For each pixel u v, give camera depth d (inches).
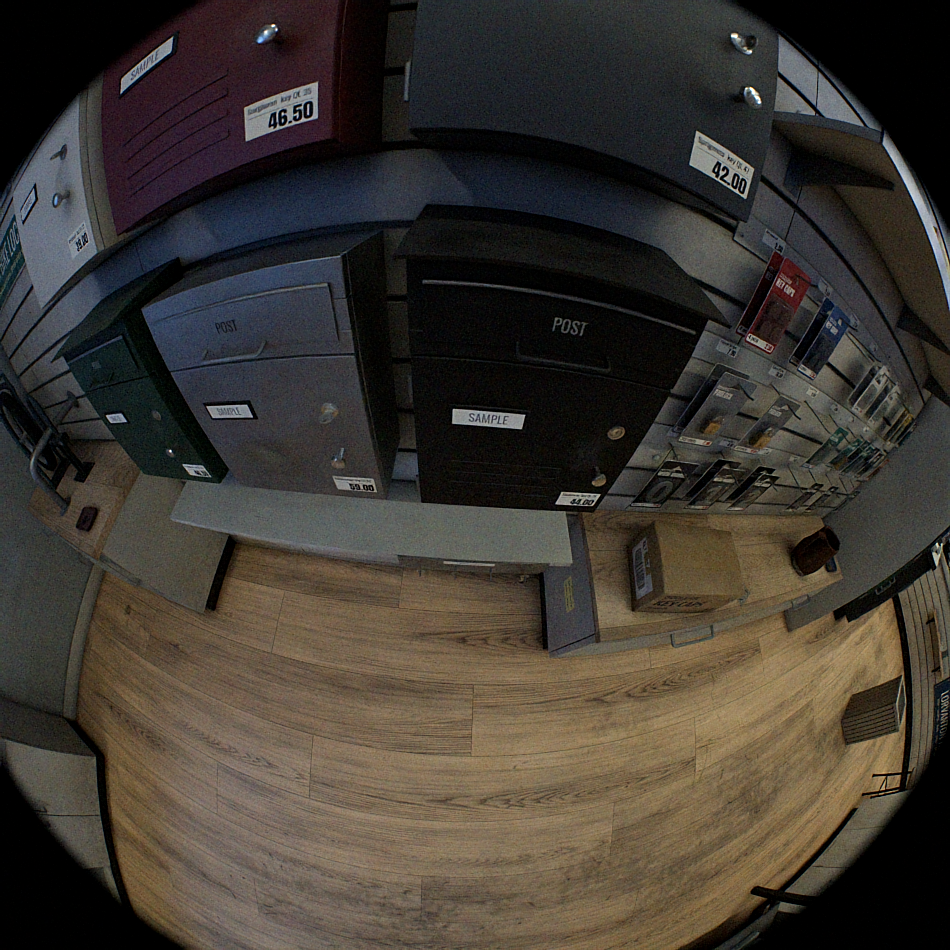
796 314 10.52
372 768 26.06
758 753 22.02
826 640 31.50
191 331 9.12
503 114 4.39
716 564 20.35
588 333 9.83
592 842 19.20
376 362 14.11
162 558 24.90
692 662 34.67
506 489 17.75
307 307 9.19
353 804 22.45
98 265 7.33
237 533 22.64
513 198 9.98
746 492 22.11
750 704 28.30
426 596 40.78
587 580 26.31
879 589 21.74
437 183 9.52
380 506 25.27
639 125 3.87
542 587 41.14
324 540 22.97
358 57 3.03
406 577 42.21
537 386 12.06
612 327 9.51
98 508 17.00
